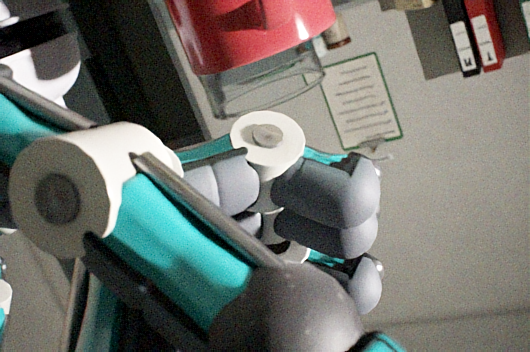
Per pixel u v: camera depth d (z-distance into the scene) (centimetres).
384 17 232.4
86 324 7.1
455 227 254.4
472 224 251.8
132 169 6.4
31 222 6.4
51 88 41.6
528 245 248.0
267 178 8.7
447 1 203.1
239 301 5.9
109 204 6.1
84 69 363.8
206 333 5.9
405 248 264.7
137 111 399.0
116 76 388.2
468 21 208.1
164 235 6.1
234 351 5.7
